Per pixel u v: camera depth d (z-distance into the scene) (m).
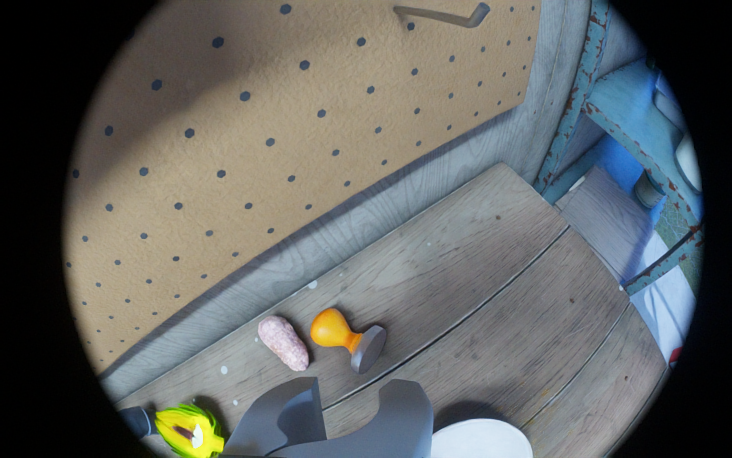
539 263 0.338
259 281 0.309
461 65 0.200
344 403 0.287
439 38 0.169
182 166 0.135
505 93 0.262
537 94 0.349
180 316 0.262
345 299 0.352
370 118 0.197
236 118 0.137
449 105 0.232
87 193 0.092
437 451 0.230
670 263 0.325
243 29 0.100
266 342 0.299
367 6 0.125
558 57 0.302
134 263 0.150
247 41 0.107
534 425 0.239
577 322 0.290
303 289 0.366
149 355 0.269
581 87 0.368
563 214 0.668
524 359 0.283
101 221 0.111
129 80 0.077
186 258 0.184
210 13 0.082
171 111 0.107
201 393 0.300
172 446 0.203
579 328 0.286
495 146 0.394
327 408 0.312
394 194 0.339
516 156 0.469
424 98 0.210
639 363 0.234
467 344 0.304
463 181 0.419
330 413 0.282
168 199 0.142
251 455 0.066
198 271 0.202
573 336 0.283
